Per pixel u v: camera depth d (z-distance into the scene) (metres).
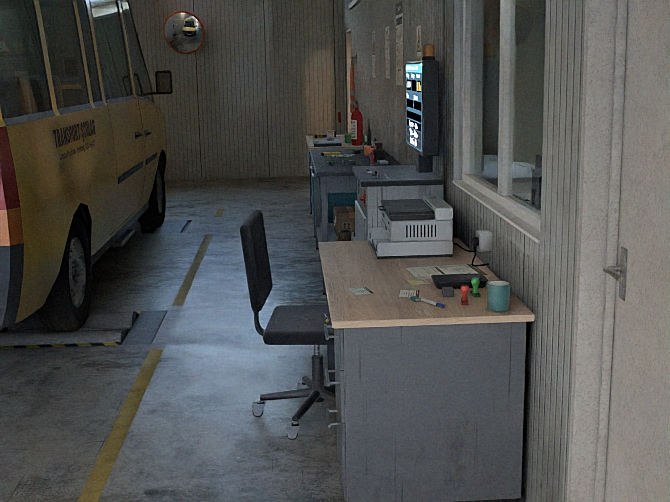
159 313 5.930
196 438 3.911
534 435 3.129
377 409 3.103
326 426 4.015
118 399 4.393
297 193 11.376
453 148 4.523
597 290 2.596
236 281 6.773
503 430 3.144
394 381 3.084
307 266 7.229
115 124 6.706
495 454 3.162
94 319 5.747
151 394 4.453
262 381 4.608
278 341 3.812
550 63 2.800
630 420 2.499
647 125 2.317
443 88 4.736
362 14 9.641
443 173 4.831
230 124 12.922
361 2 9.719
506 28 3.586
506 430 3.144
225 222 9.362
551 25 2.774
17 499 3.372
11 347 5.255
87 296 5.748
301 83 12.850
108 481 3.513
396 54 6.731
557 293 2.807
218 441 3.876
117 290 6.572
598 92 2.474
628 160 2.458
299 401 4.322
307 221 9.316
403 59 6.357
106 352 5.130
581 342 2.627
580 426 2.684
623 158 2.495
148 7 12.518
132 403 4.335
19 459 3.724
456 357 3.077
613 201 2.530
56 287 5.182
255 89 12.835
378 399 3.095
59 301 5.222
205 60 12.713
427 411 3.114
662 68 2.209
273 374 4.710
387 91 7.451
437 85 4.615
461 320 3.034
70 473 3.588
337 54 12.790
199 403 4.321
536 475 3.116
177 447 3.821
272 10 12.615
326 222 6.219
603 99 2.479
